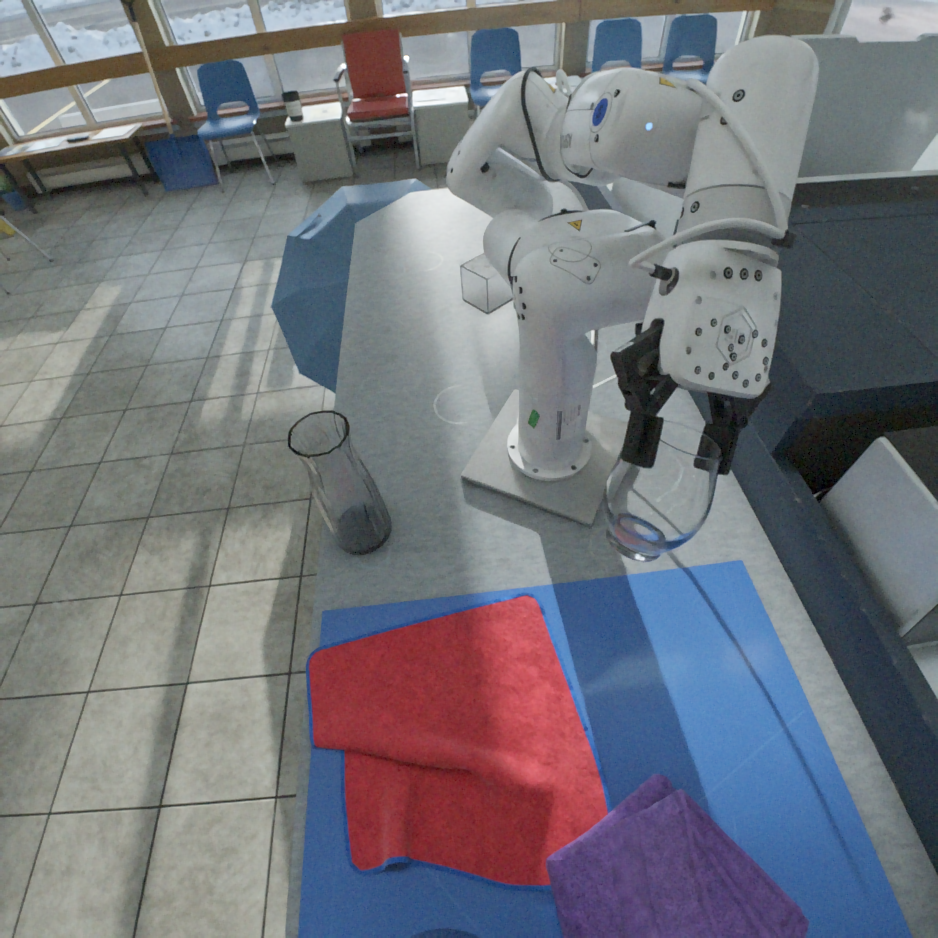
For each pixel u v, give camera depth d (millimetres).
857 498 512
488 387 829
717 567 597
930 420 578
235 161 4084
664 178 398
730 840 418
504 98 550
